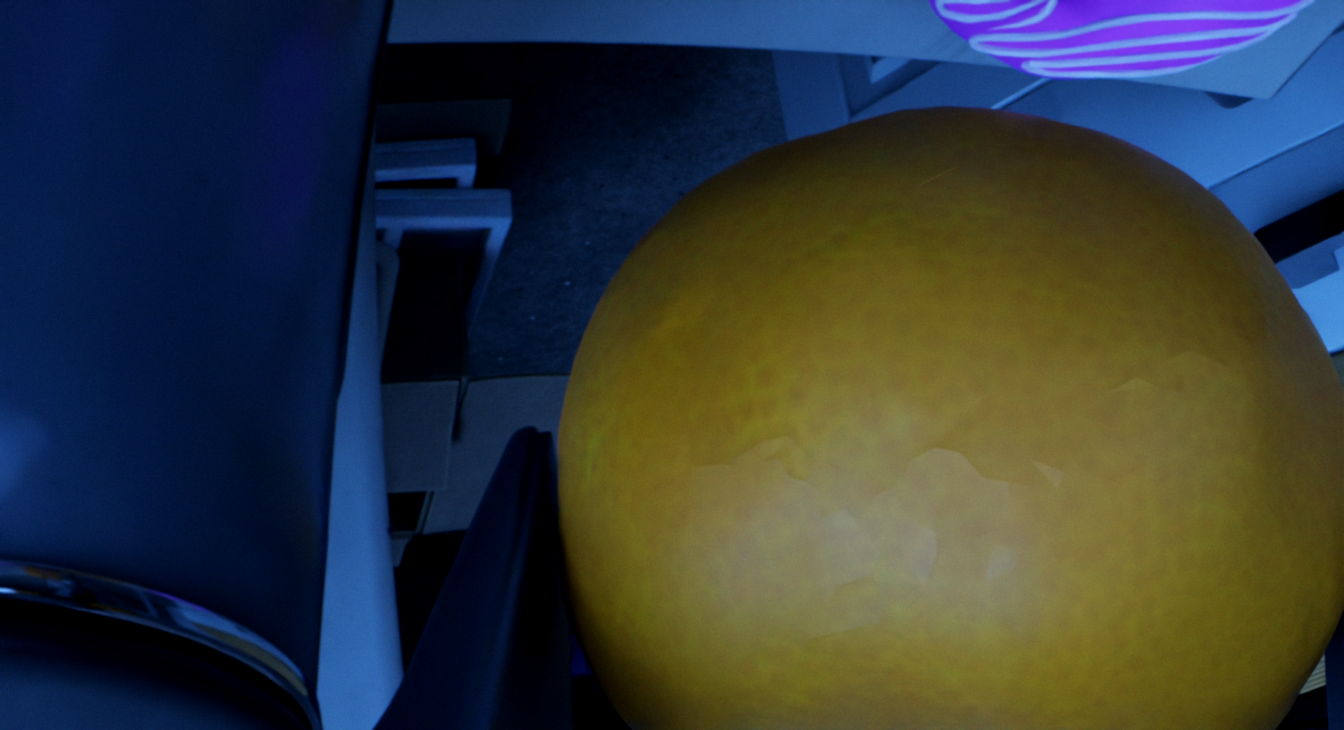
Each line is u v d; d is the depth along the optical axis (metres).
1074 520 0.094
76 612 0.123
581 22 0.352
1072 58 0.368
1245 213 0.889
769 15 0.372
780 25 0.377
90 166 0.127
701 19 0.365
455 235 1.286
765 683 0.100
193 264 0.140
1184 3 0.364
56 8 0.124
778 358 0.093
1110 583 0.096
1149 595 0.097
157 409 0.134
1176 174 0.108
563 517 0.106
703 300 0.097
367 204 0.429
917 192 0.096
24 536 0.118
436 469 1.302
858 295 0.092
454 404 1.256
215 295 0.143
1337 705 0.132
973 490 0.093
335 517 0.397
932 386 0.092
